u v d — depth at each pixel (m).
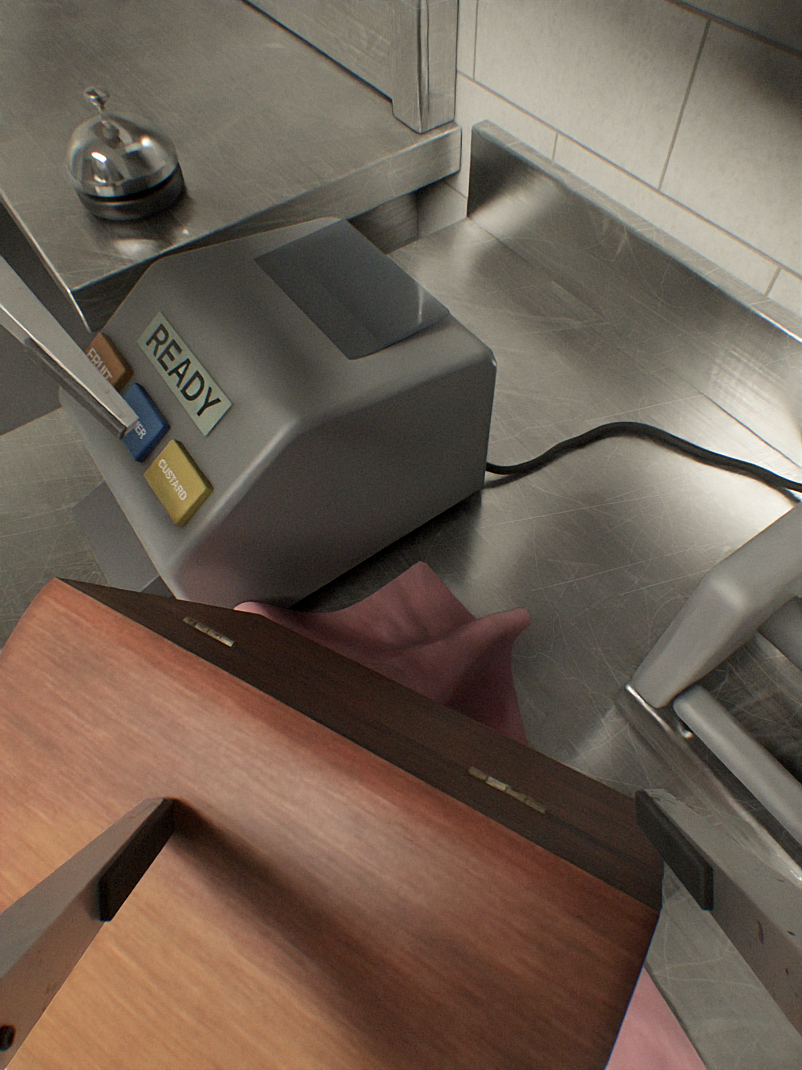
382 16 0.556
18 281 0.170
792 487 0.434
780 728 0.330
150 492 0.322
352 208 0.573
